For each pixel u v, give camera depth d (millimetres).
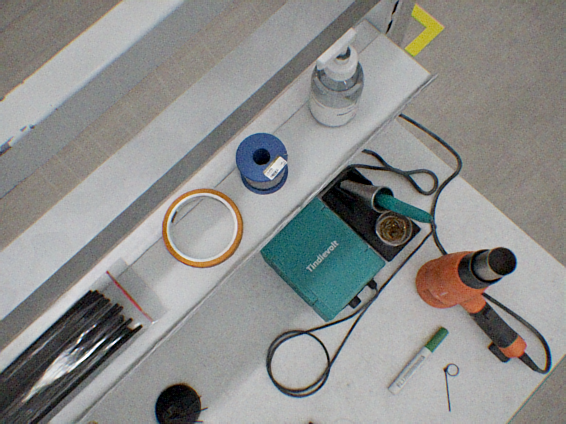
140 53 334
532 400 1627
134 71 343
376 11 612
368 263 724
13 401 517
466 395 780
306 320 809
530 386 783
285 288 821
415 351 796
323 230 736
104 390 539
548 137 1835
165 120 310
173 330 543
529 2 1964
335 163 596
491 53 1916
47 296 305
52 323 556
